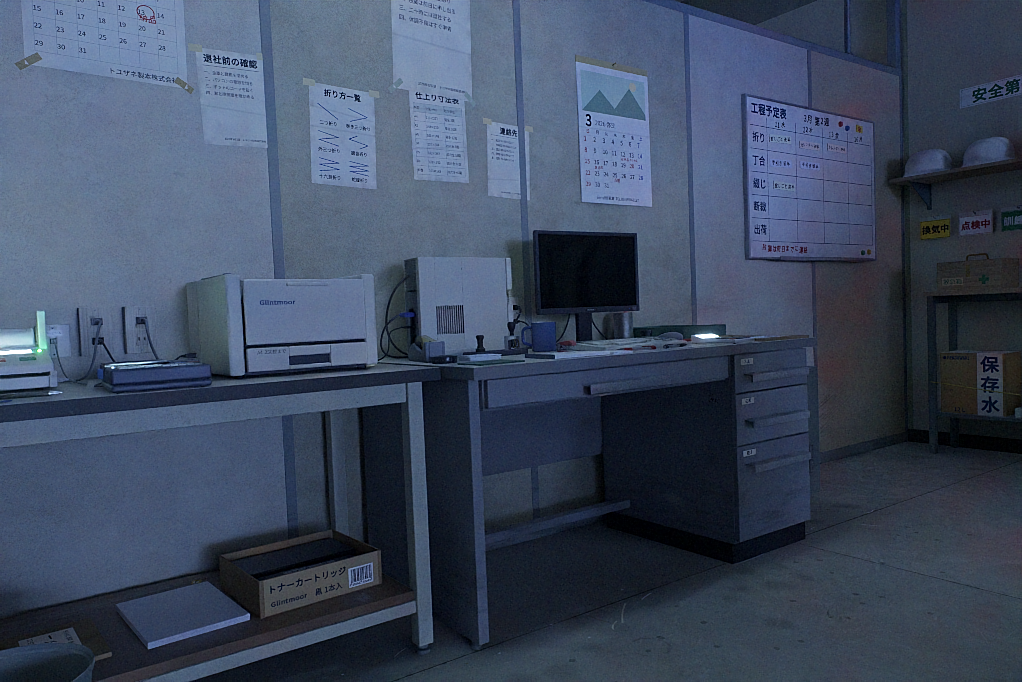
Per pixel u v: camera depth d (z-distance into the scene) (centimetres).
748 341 240.3
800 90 369.8
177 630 162.7
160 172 200.3
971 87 398.2
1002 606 200.5
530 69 272.2
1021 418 366.0
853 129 394.4
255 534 216.0
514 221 268.7
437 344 202.7
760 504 243.7
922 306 424.5
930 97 415.0
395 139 240.7
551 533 280.1
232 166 211.1
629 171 300.9
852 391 400.5
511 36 267.1
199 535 207.0
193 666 154.1
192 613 171.9
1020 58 380.0
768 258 352.5
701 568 237.6
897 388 428.0
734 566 238.3
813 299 378.2
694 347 225.1
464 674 173.8
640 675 170.0
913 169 400.8
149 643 157.1
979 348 402.3
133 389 145.1
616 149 296.7
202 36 206.2
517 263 269.7
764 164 350.4
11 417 131.4
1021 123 381.1
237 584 181.1
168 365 149.2
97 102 191.6
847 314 396.9
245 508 214.2
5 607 181.5
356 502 234.2
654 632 192.2
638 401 269.2
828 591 215.0
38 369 161.1
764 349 240.8
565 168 282.4
